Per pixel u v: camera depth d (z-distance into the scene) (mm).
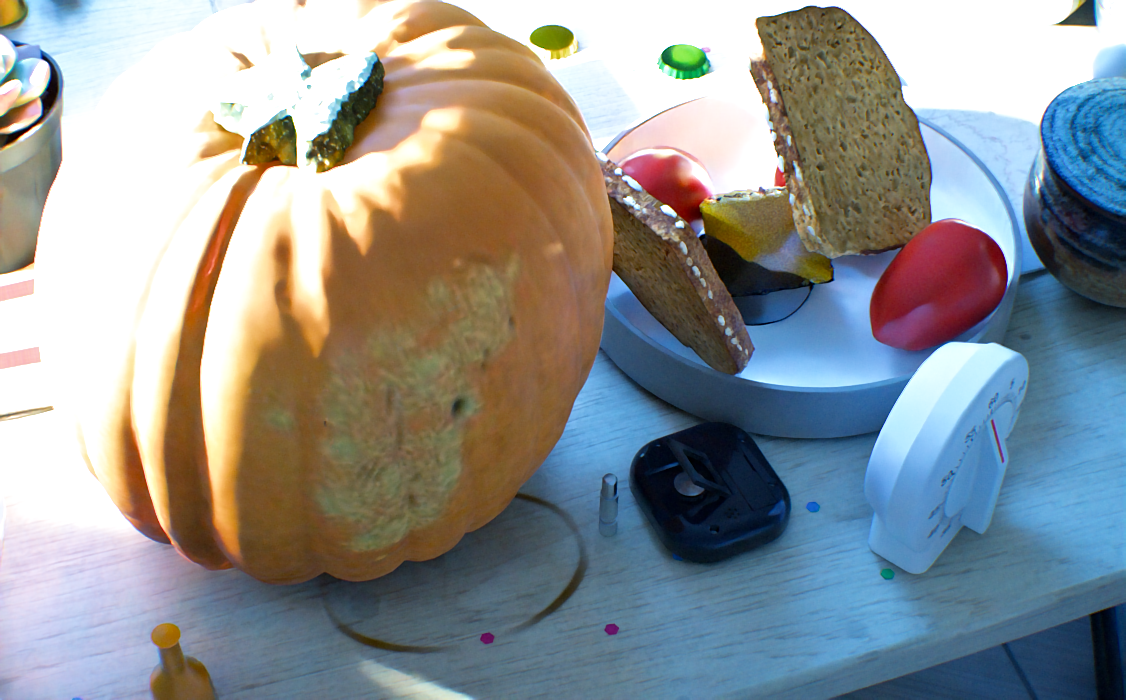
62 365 692
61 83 872
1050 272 876
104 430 679
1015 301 890
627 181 783
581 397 848
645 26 1047
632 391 850
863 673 752
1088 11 1059
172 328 641
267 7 725
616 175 789
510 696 735
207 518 689
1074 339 871
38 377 854
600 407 844
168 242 647
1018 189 944
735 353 787
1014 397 753
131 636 755
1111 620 1579
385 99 682
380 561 706
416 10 719
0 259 896
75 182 690
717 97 944
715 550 770
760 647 750
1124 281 840
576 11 1058
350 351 634
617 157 924
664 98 1001
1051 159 834
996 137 974
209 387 644
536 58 729
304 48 704
